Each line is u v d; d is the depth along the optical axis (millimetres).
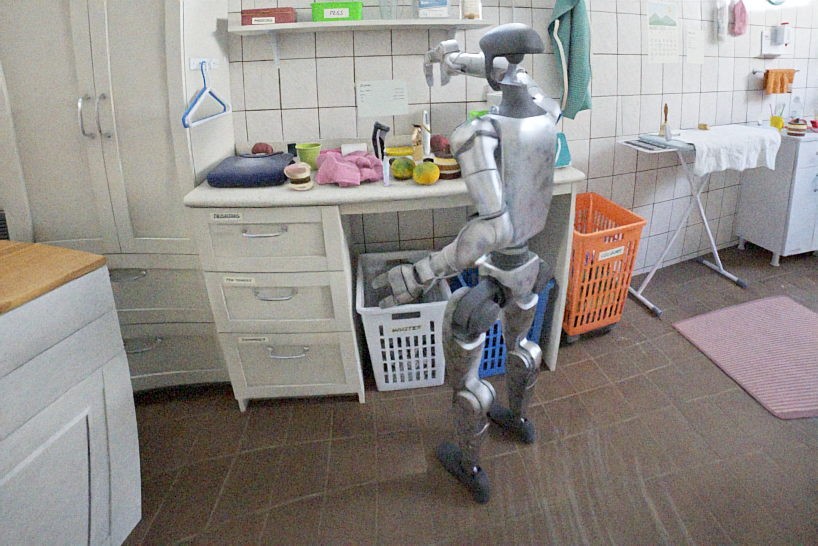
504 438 1035
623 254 1407
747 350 1295
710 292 1693
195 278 1113
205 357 1144
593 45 1631
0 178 961
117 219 1037
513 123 774
